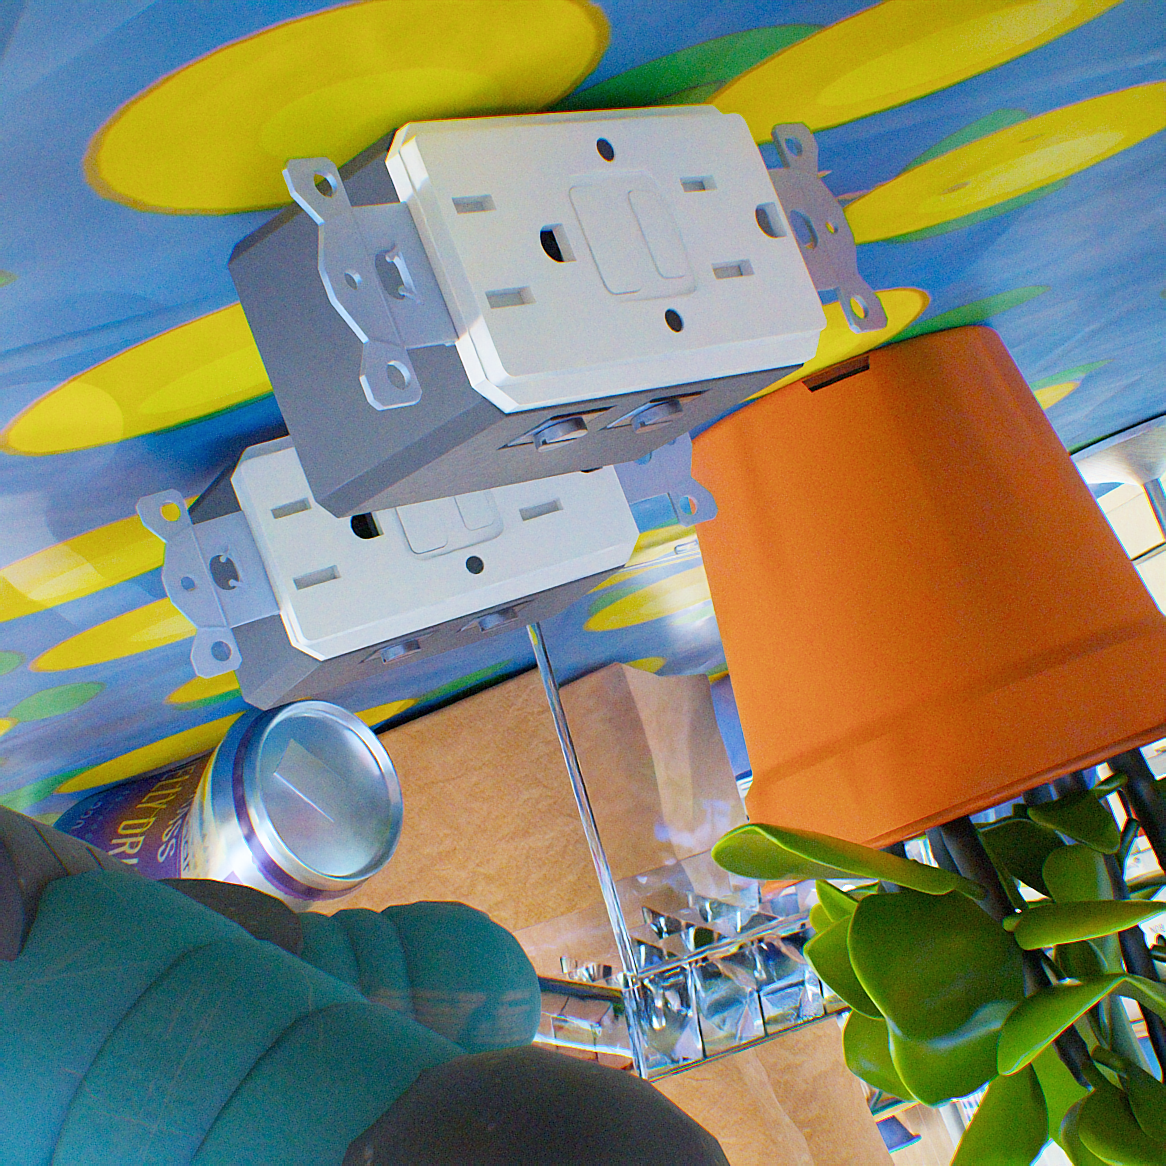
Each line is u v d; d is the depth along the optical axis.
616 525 0.536
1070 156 0.560
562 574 0.533
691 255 0.400
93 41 0.315
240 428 0.517
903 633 0.664
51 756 0.813
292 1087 0.134
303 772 0.857
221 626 0.507
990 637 0.661
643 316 0.389
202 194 0.381
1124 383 0.911
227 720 0.879
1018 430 0.686
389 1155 0.130
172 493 0.510
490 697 1.022
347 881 0.852
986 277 0.649
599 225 0.390
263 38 0.334
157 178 0.368
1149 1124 0.620
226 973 0.138
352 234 0.364
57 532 0.541
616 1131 0.130
